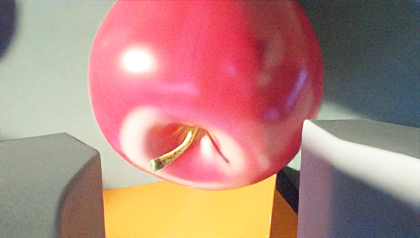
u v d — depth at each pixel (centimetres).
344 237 8.2
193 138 18.8
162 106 17.0
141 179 34.6
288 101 17.5
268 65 17.0
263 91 16.9
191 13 16.7
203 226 31.1
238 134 17.4
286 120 17.7
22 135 32.0
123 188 35.4
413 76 25.2
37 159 7.2
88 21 24.4
